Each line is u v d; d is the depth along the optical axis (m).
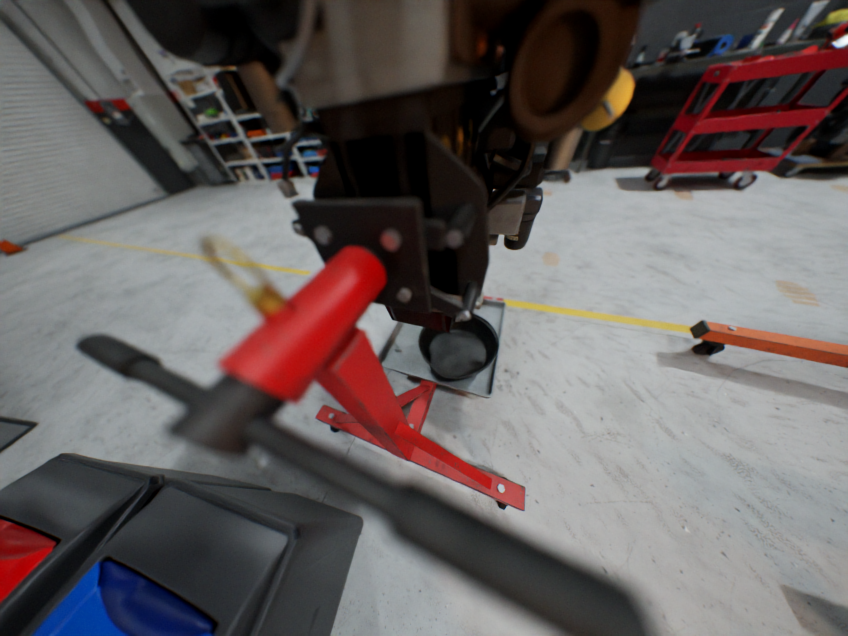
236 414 0.149
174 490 0.442
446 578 0.603
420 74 0.200
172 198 5.087
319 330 0.195
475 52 0.235
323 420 0.792
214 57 0.274
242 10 0.243
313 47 0.213
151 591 0.326
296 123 0.381
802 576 0.534
